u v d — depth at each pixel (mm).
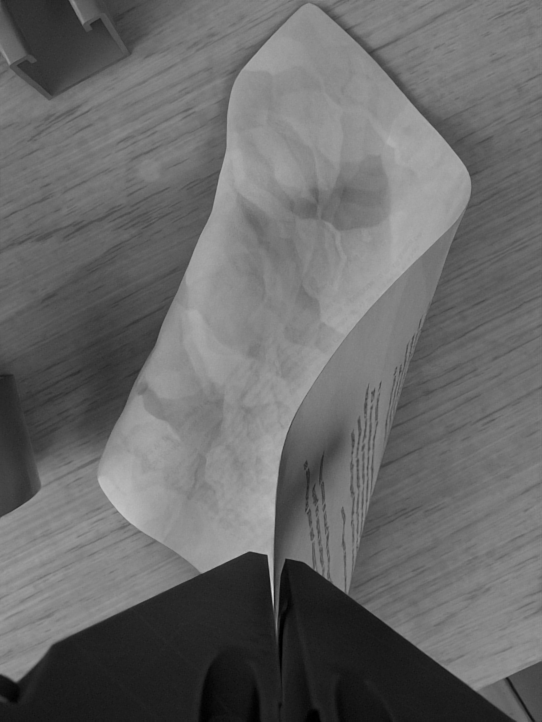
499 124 263
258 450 278
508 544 287
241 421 265
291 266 251
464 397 278
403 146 261
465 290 272
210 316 242
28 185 269
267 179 242
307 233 252
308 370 274
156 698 73
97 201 269
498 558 287
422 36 259
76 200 269
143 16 260
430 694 88
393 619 292
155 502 253
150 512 254
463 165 241
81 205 270
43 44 259
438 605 291
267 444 278
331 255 263
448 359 276
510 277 271
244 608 102
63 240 272
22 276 274
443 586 289
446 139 264
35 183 269
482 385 277
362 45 260
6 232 271
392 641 102
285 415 276
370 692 86
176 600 100
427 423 280
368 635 102
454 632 292
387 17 258
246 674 84
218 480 271
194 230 270
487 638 292
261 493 283
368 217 265
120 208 270
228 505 280
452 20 258
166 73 262
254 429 272
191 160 267
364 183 262
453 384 278
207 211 269
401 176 263
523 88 261
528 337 275
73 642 81
